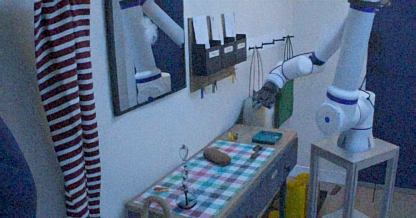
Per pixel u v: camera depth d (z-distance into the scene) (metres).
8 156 0.697
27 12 0.912
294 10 2.970
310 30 2.962
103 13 1.165
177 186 1.445
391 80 2.818
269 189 1.654
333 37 1.954
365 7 1.631
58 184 1.070
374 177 3.055
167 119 1.564
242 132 2.008
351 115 1.840
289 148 1.874
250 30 2.249
